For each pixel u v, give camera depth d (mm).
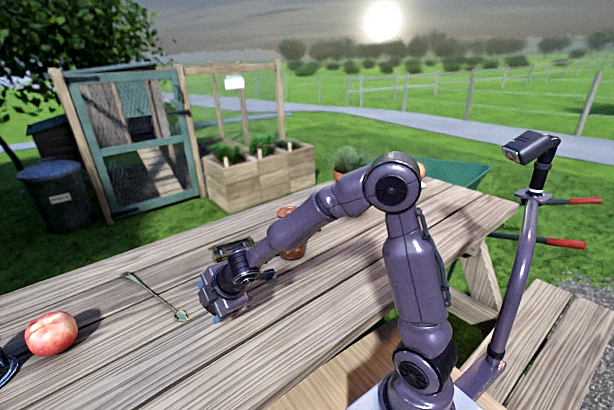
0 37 3588
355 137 5300
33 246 2463
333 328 709
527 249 561
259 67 3159
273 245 475
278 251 504
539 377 898
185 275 899
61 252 2370
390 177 377
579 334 1028
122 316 761
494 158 4062
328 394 760
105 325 737
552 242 1383
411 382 474
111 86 3141
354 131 5706
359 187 404
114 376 618
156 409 557
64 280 894
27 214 2971
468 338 1551
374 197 395
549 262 2078
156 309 779
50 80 4748
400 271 424
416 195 381
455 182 2153
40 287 870
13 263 2262
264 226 1144
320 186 1469
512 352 973
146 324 736
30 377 624
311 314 750
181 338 696
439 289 427
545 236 2363
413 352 467
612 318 1086
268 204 1310
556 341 1006
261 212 1245
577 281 1905
